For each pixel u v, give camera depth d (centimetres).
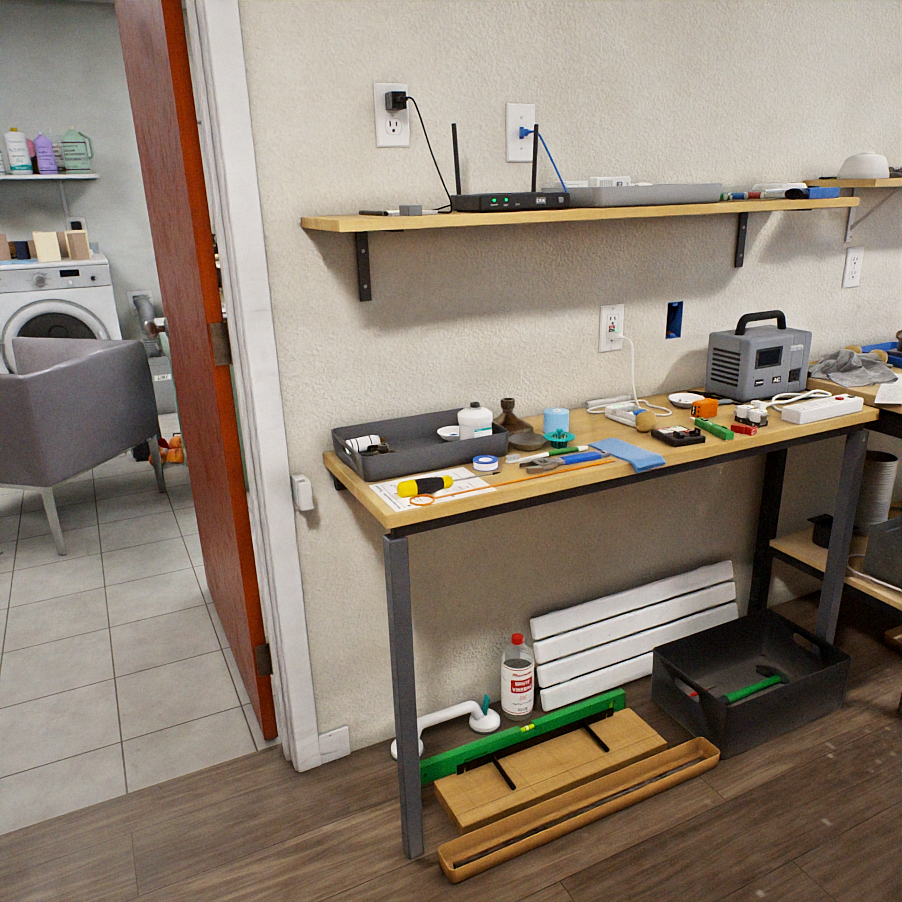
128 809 173.5
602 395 190.7
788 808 168.8
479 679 201.1
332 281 151.6
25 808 174.6
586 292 179.3
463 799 168.8
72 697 212.8
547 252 171.3
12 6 446.4
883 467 220.4
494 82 154.0
